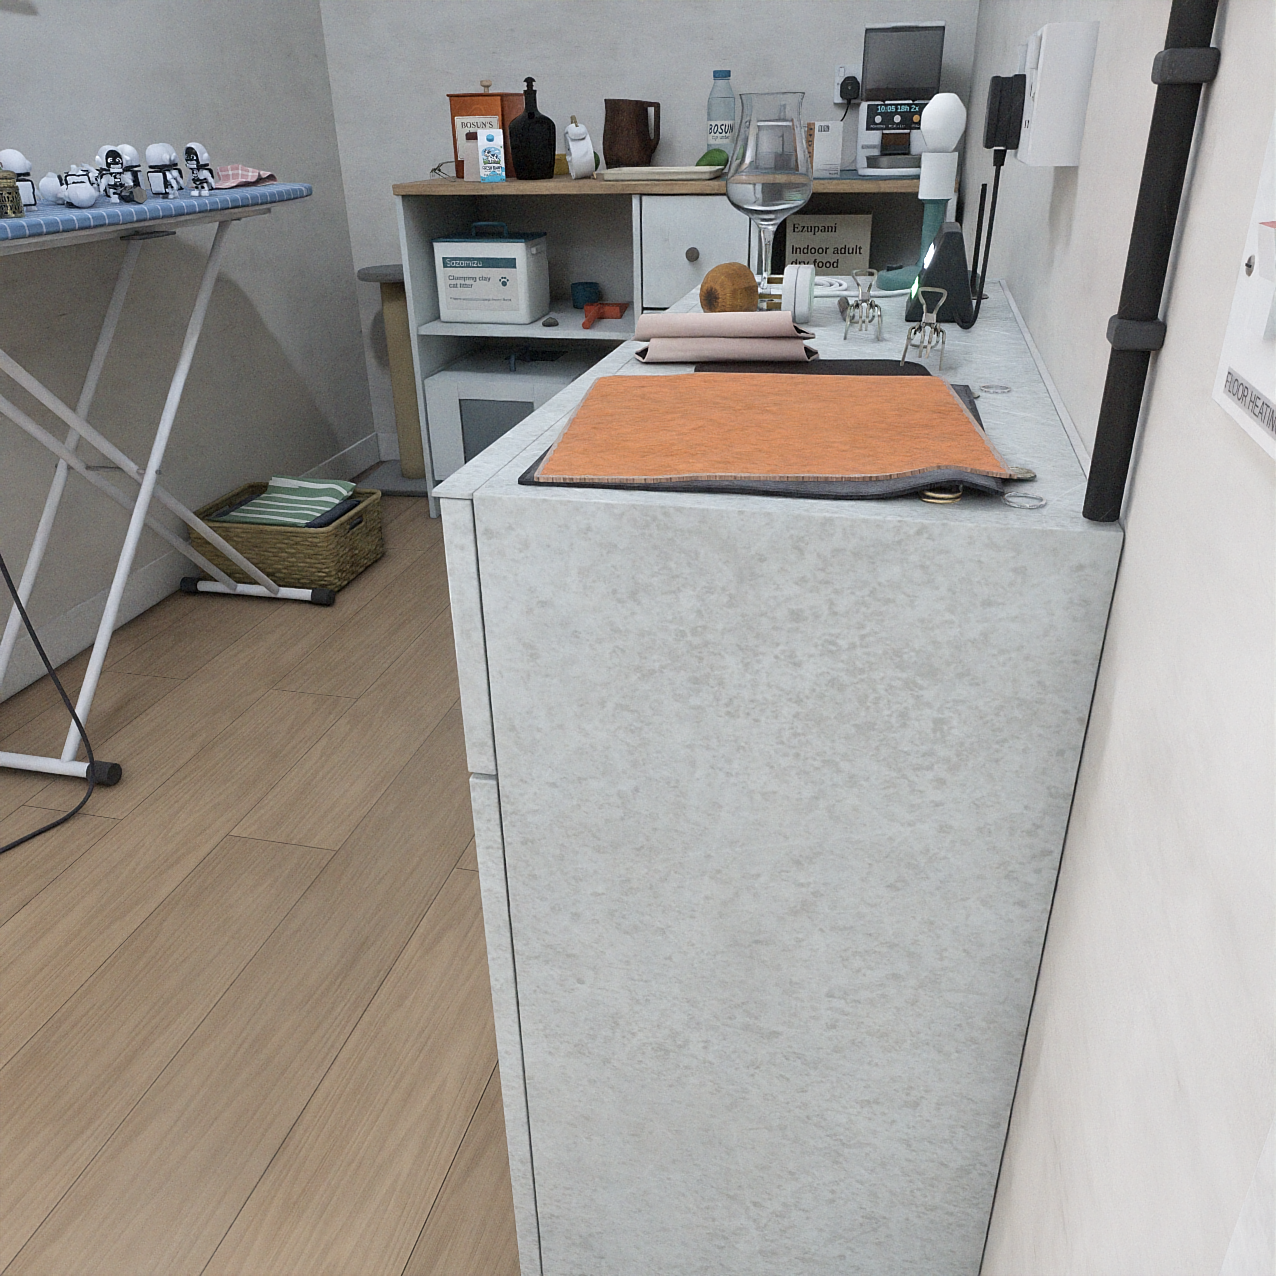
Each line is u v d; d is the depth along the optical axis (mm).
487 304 2750
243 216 2080
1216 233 382
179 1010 1332
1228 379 323
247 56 2636
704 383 733
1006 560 498
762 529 520
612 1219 782
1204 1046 317
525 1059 728
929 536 502
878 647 533
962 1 2573
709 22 2721
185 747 1897
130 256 2111
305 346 3008
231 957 1415
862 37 2655
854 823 582
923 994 622
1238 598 323
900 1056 647
